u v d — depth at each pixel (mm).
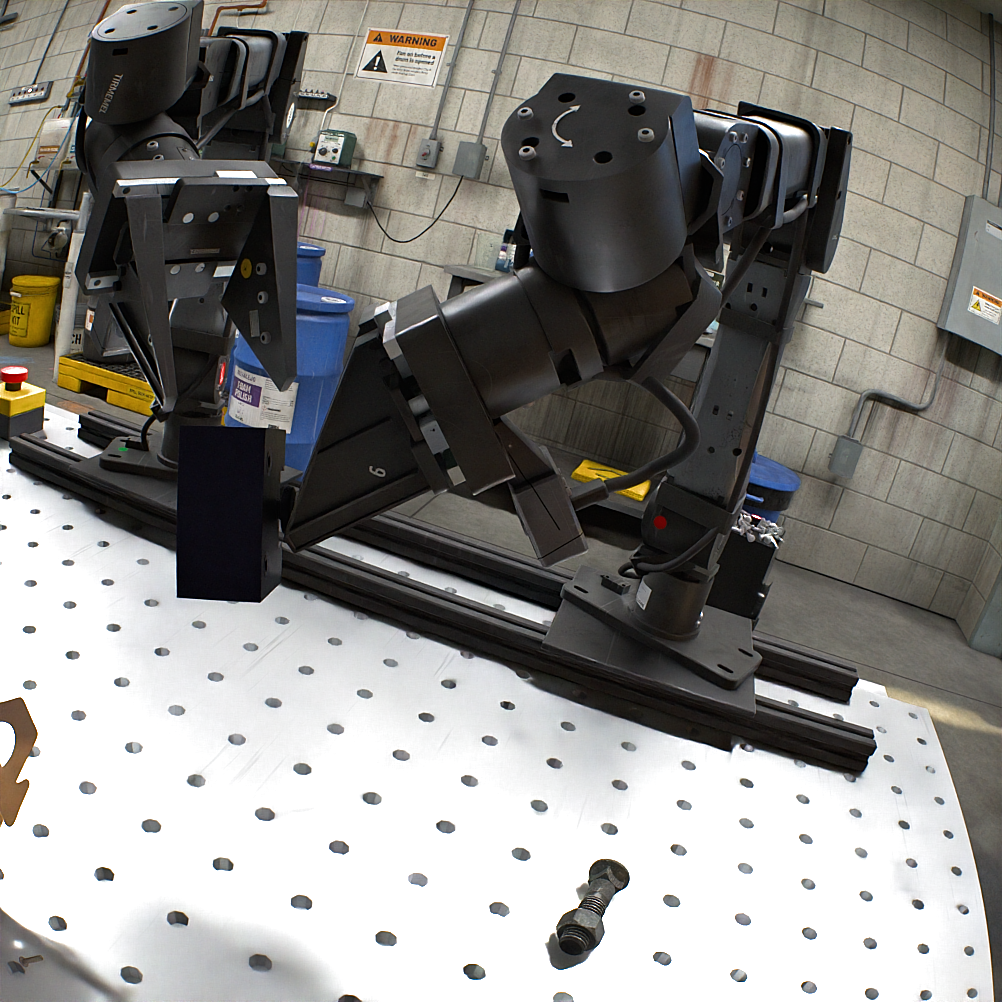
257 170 378
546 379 330
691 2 2751
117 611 595
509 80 3055
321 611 685
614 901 449
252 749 498
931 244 2836
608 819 522
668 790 567
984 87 2481
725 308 585
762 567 2482
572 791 543
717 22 2758
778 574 3256
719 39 2785
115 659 539
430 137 3176
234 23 3208
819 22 2631
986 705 2520
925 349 2981
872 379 3082
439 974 370
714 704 635
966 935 438
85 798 406
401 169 3287
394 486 350
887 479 3188
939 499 3150
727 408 609
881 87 2664
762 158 406
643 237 272
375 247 3425
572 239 272
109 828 392
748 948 425
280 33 580
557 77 272
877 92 2678
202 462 323
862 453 3185
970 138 2612
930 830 568
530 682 664
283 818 449
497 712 612
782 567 3349
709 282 326
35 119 3618
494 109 3112
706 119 330
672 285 316
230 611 645
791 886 486
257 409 2344
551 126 259
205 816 430
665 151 249
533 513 357
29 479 758
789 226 537
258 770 482
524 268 323
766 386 575
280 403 2339
